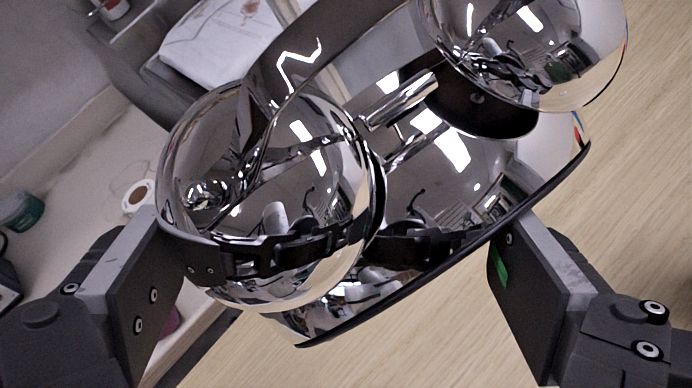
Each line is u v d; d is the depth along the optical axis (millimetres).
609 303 84
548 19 93
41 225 961
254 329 633
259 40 756
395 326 559
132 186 843
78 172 1021
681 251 485
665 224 506
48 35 965
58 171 1056
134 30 926
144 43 946
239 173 87
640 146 566
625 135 581
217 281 95
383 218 106
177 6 957
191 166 93
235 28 805
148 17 932
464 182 106
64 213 953
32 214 964
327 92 550
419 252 107
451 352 518
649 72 618
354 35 66
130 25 919
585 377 62
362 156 94
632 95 609
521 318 106
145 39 944
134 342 92
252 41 758
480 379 491
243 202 89
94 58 1033
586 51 96
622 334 77
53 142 1030
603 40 97
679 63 608
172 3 949
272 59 70
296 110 91
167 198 97
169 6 948
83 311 78
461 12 96
